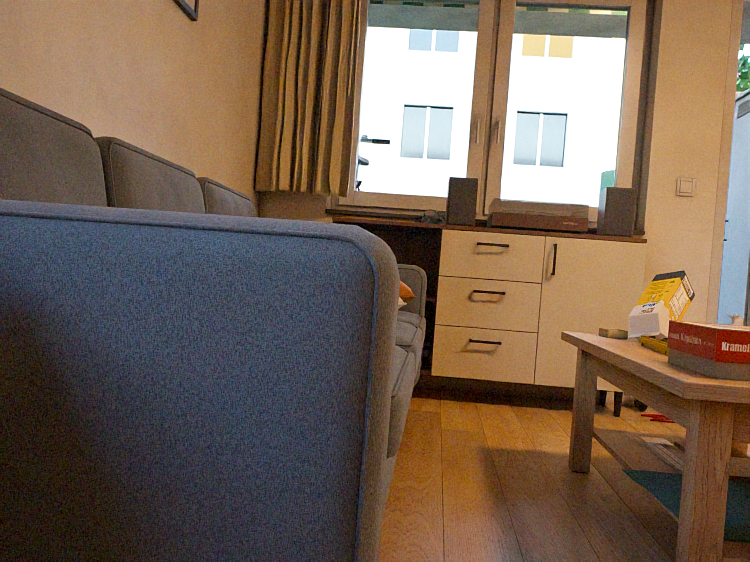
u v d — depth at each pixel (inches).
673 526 65.89
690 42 134.19
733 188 196.53
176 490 25.94
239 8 118.79
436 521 62.29
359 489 25.88
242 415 25.62
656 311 74.61
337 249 25.61
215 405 25.70
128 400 26.01
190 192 72.18
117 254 25.92
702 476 44.99
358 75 144.65
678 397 50.94
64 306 26.03
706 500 44.99
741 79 577.35
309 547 25.48
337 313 25.30
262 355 25.49
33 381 26.25
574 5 141.77
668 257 134.91
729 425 44.83
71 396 26.20
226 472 25.73
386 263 26.26
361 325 25.57
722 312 197.48
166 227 26.38
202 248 25.84
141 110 84.19
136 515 26.07
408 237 137.43
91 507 26.26
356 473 25.76
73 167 49.50
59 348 26.11
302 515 25.49
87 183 51.12
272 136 134.90
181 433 25.86
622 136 140.39
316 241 25.85
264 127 134.78
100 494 26.23
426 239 137.14
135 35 81.09
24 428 26.40
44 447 26.41
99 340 25.96
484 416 113.20
